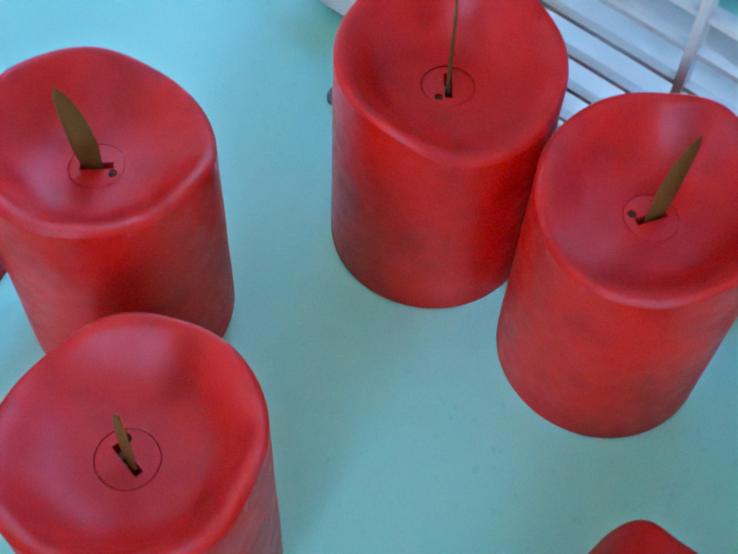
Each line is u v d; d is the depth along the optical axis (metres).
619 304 0.304
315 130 0.448
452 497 0.360
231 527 0.253
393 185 0.345
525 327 0.351
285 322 0.396
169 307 0.343
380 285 0.396
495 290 0.407
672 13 0.462
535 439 0.373
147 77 0.342
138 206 0.320
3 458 0.269
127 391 0.288
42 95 0.334
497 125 0.344
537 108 0.341
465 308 0.402
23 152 0.329
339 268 0.410
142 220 0.304
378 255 0.382
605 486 0.364
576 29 0.453
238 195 0.428
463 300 0.398
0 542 0.345
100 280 0.317
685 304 0.298
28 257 0.312
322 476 0.363
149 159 0.334
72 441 0.280
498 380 0.386
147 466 0.277
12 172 0.322
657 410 0.359
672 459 0.370
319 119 0.451
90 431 0.282
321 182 0.433
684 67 0.352
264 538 0.289
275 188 0.430
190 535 0.253
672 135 0.335
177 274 0.333
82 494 0.272
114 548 0.253
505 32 0.359
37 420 0.281
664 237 0.324
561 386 0.353
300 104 0.455
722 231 0.322
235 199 0.426
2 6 0.485
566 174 0.326
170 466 0.278
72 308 0.331
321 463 0.366
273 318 0.397
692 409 0.381
